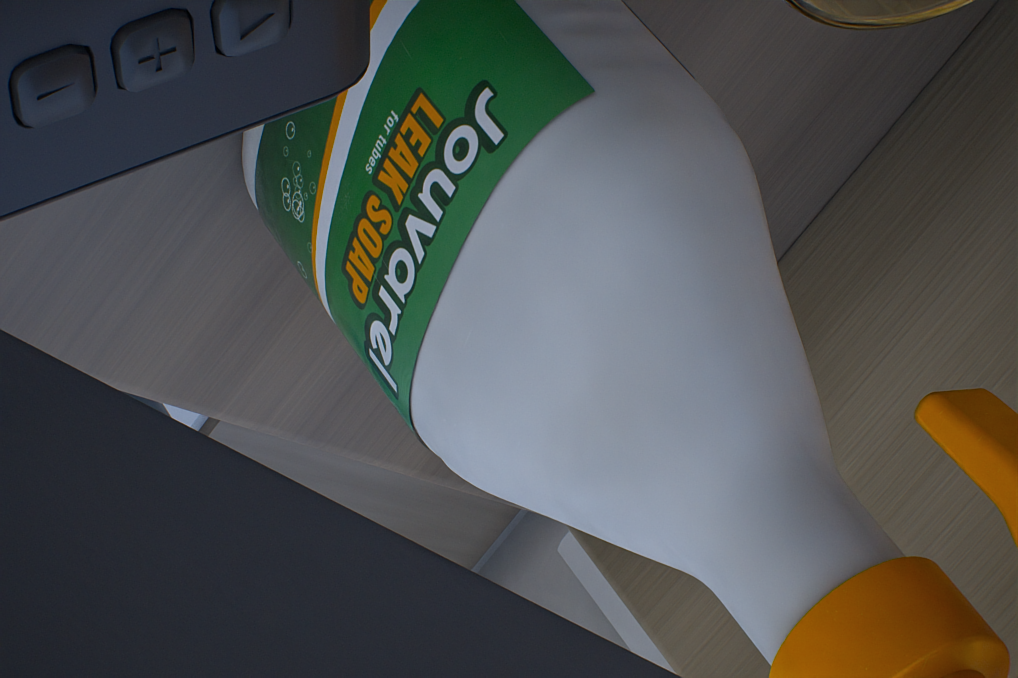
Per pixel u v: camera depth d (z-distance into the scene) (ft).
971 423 1.242
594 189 1.394
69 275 1.654
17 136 1.068
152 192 1.643
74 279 1.658
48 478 0.227
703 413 1.359
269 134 1.596
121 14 1.053
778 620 1.316
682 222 1.390
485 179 1.431
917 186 1.973
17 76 1.044
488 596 0.249
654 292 1.379
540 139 1.414
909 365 1.942
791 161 1.954
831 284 2.003
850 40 1.895
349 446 1.909
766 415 1.363
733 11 1.810
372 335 1.529
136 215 1.649
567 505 1.438
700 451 1.356
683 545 1.370
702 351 1.367
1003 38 1.954
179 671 0.216
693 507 1.358
